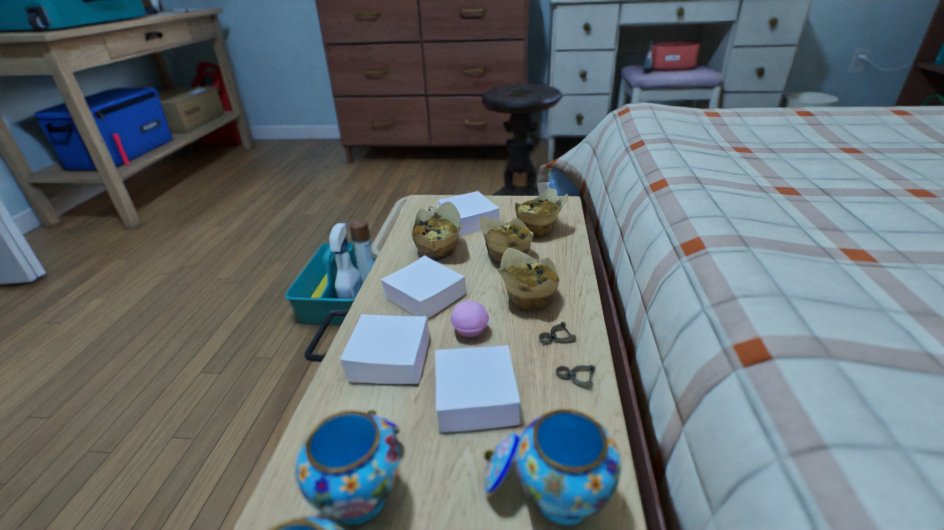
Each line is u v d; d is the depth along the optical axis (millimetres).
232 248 1848
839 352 415
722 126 996
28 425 1146
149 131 2192
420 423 540
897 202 690
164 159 2779
